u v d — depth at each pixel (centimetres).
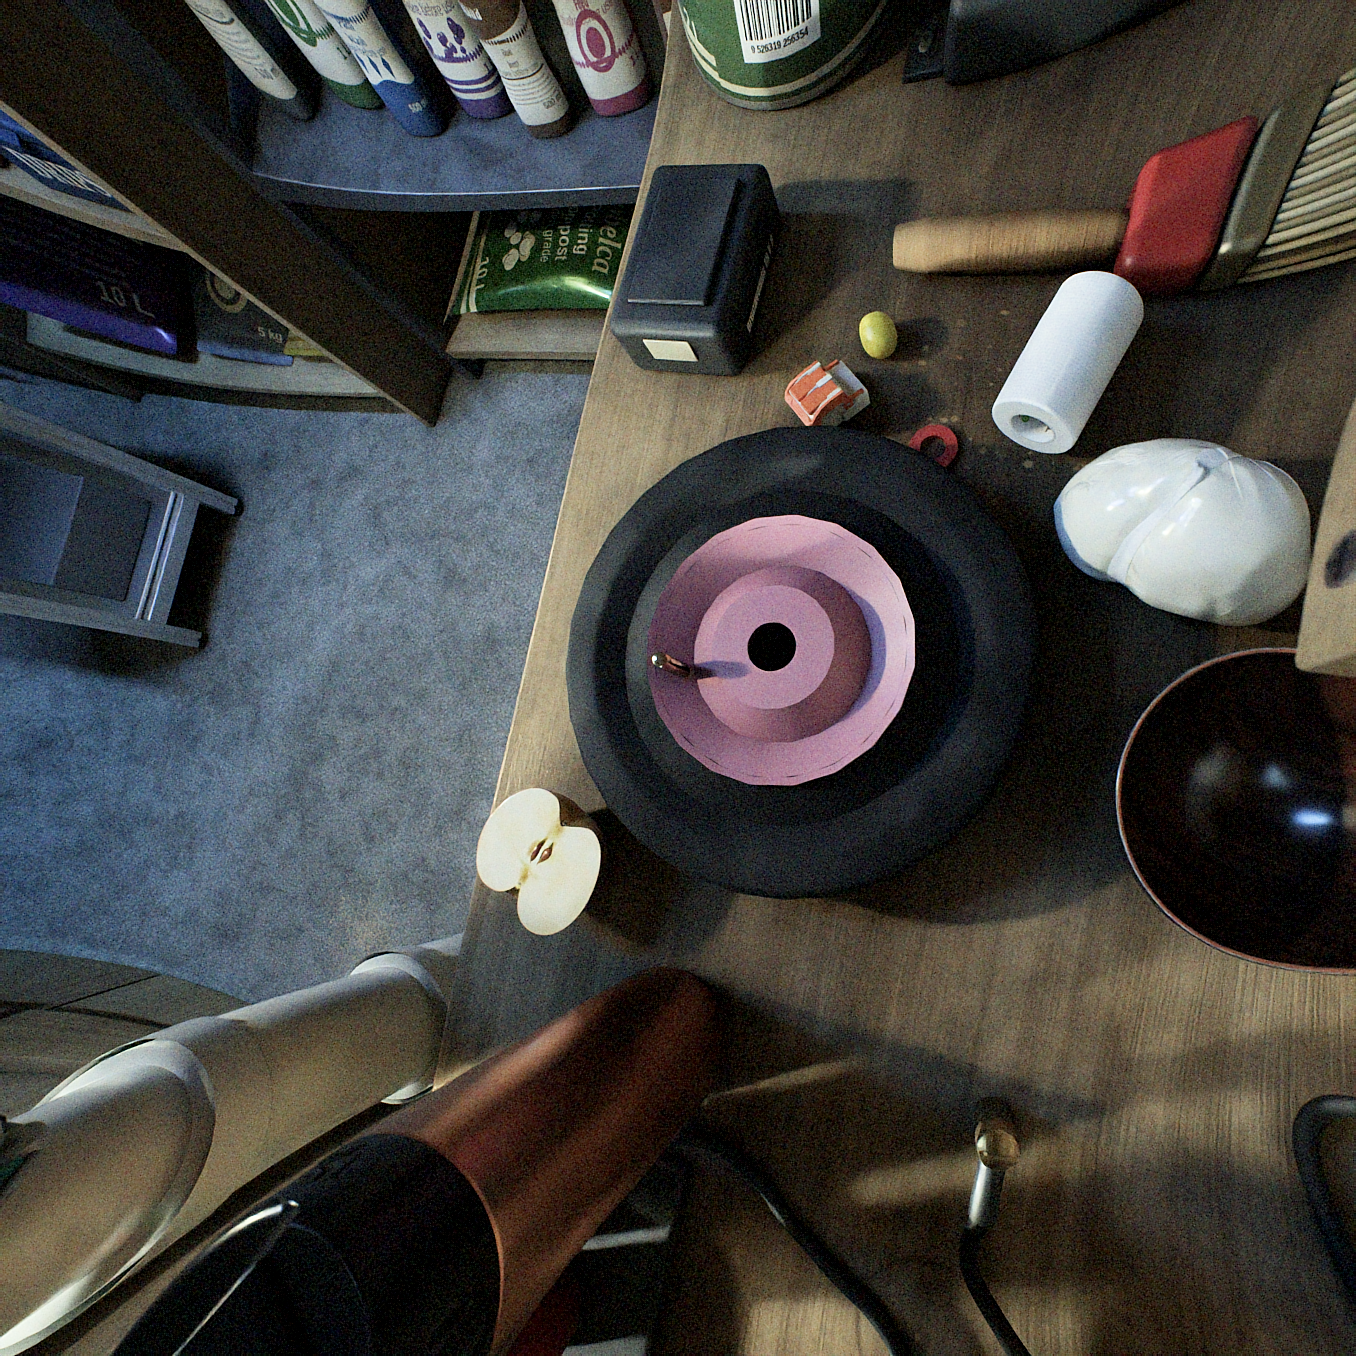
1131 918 32.8
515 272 133.1
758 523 34.3
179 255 162.7
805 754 33.0
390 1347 15.1
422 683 153.5
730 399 41.6
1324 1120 29.2
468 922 42.2
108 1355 88.5
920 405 38.5
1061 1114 32.5
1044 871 34.1
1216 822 31.2
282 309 122.2
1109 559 31.6
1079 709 34.5
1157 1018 32.0
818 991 36.3
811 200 41.8
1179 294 35.4
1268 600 29.1
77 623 150.0
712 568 35.2
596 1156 22.9
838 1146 35.1
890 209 40.3
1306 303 34.0
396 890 149.2
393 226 139.9
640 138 92.2
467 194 99.4
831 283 40.7
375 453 165.2
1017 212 35.6
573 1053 26.0
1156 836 30.7
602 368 44.3
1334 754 28.6
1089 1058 32.5
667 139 45.2
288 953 155.2
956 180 39.4
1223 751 31.1
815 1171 35.2
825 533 33.5
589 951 39.9
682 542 36.7
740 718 33.7
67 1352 89.6
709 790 34.4
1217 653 33.1
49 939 172.7
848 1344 33.9
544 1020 40.1
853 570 33.4
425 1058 60.0
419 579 157.0
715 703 34.4
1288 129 32.8
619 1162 24.1
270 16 109.3
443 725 150.8
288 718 162.8
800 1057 36.1
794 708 32.4
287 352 152.1
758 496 36.1
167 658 176.4
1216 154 33.2
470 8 85.5
